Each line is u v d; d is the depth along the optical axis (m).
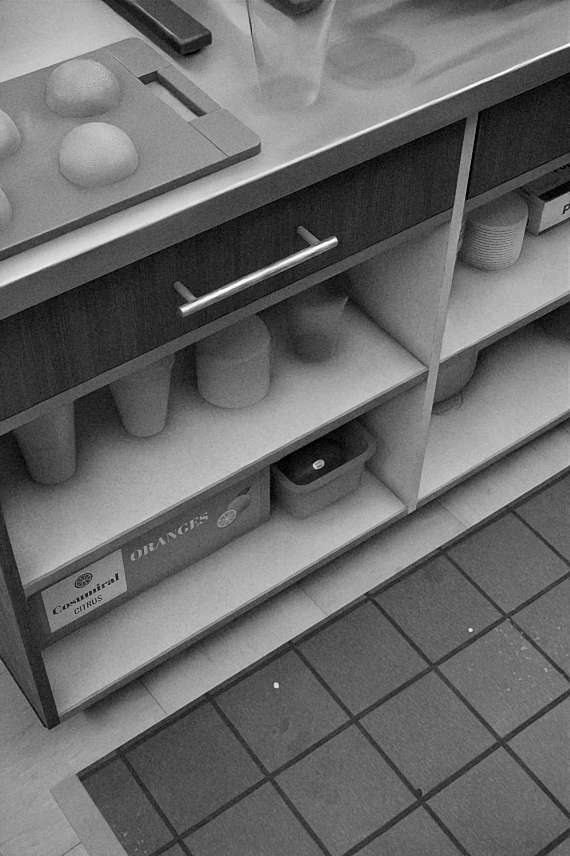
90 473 1.514
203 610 1.754
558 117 1.448
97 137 1.108
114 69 1.253
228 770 1.711
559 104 1.432
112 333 1.206
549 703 1.791
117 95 1.208
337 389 1.621
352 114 1.224
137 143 1.163
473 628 1.878
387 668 1.827
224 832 1.649
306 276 1.347
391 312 1.666
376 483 1.923
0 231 1.068
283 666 1.827
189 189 1.134
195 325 1.278
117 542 1.452
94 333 1.189
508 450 1.984
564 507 2.045
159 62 1.264
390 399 1.780
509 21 1.355
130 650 1.707
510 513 2.035
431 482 1.926
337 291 1.756
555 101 1.423
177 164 1.141
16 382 1.166
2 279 1.043
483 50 1.312
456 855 1.632
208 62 1.287
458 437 1.992
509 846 1.641
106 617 1.744
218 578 1.793
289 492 1.869
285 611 1.895
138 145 1.161
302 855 1.629
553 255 1.819
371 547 1.982
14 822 1.655
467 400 2.050
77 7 1.363
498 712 1.779
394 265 1.605
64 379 1.205
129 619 1.742
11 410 1.187
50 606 1.648
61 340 1.167
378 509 1.887
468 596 1.919
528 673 1.825
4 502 1.481
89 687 1.666
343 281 1.740
